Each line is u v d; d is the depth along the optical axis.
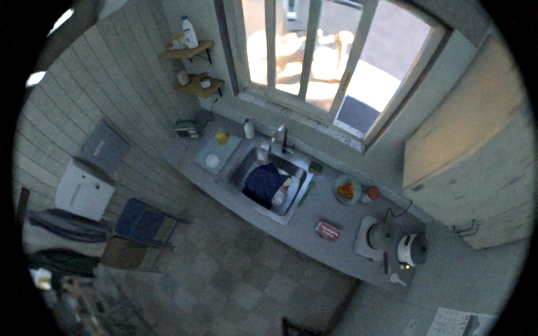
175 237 1.655
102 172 0.648
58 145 0.259
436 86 0.295
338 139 0.861
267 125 1.103
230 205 0.962
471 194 0.217
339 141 0.862
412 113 0.449
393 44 2.600
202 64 0.847
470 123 0.171
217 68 0.830
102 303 0.700
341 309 1.283
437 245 0.657
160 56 0.635
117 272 1.295
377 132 0.722
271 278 1.508
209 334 1.135
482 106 0.120
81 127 0.396
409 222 0.888
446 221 0.369
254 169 1.201
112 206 0.795
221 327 1.201
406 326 0.459
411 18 1.609
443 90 0.283
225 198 0.980
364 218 0.890
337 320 1.184
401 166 0.702
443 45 0.182
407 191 0.423
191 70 0.951
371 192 0.865
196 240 1.660
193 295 1.359
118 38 0.344
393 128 0.569
